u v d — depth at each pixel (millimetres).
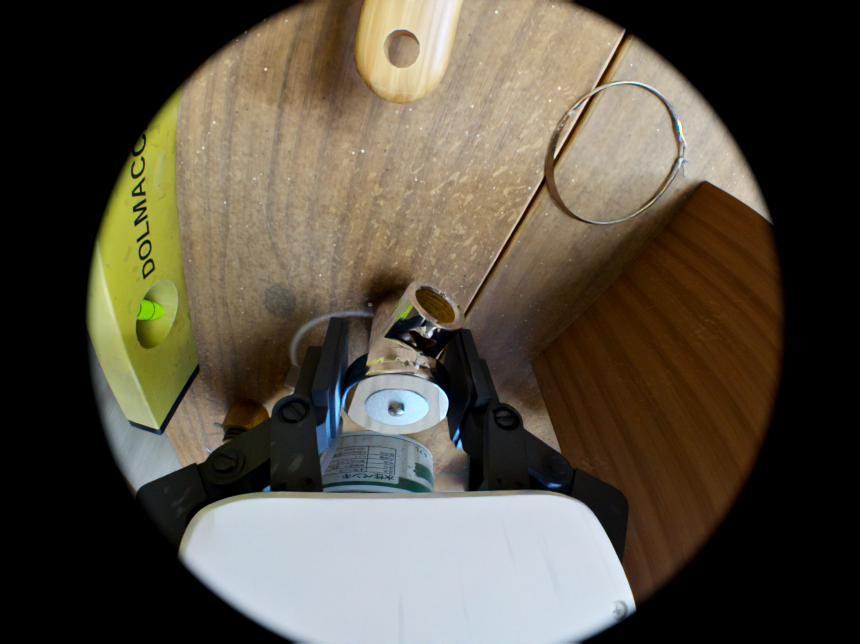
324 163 116
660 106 103
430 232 137
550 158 117
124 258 95
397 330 119
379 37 62
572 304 168
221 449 76
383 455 233
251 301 158
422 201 128
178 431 246
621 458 121
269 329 171
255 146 109
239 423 199
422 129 110
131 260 100
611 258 149
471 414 105
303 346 181
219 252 138
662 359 119
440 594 50
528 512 68
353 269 148
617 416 130
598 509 86
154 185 100
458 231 137
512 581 54
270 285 152
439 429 250
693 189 125
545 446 99
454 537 60
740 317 95
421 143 113
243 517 55
